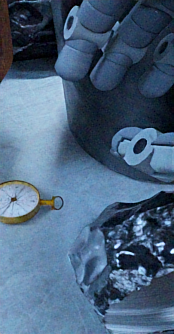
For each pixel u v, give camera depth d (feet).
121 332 0.769
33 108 1.314
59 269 0.915
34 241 0.966
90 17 0.497
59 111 1.303
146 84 0.609
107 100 0.901
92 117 0.995
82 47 0.533
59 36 0.923
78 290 0.880
